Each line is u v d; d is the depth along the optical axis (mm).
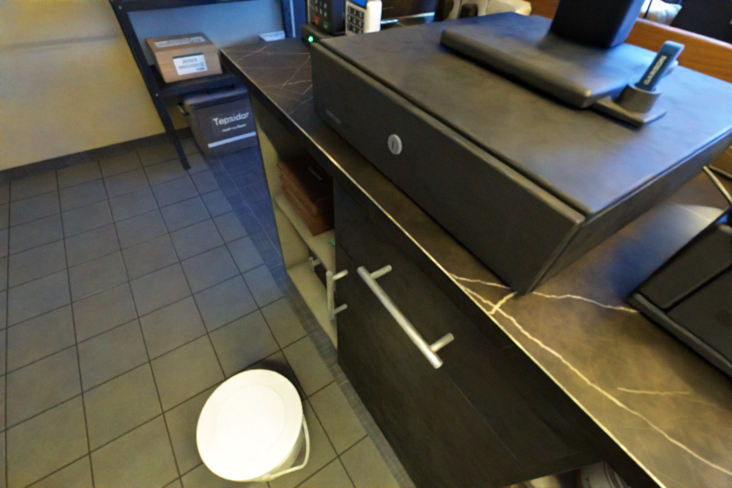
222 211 1681
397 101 344
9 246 1459
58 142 1757
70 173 1816
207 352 1192
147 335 1221
